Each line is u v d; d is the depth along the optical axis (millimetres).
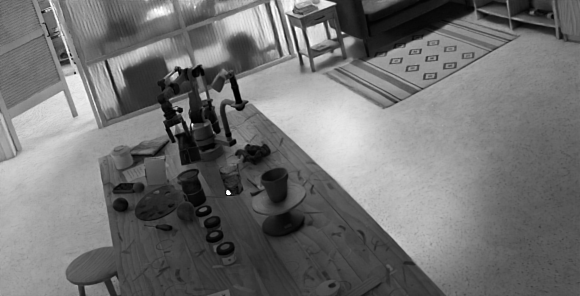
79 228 4308
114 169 3112
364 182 3256
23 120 7722
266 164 2489
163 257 2121
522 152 2523
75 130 6570
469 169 2704
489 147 2763
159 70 6451
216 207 2319
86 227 4283
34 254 4159
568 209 2003
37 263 4014
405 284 1336
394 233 2624
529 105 2884
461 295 1904
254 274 1781
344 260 1611
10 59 6574
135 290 1981
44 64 6797
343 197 1955
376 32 5043
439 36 4742
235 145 2810
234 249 1976
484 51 3934
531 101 2910
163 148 3133
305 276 1640
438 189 2731
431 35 4867
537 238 1942
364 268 1518
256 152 2566
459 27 4677
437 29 4923
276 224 1955
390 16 5019
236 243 2007
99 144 5873
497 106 3103
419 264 2271
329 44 5534
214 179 2562
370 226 1701
